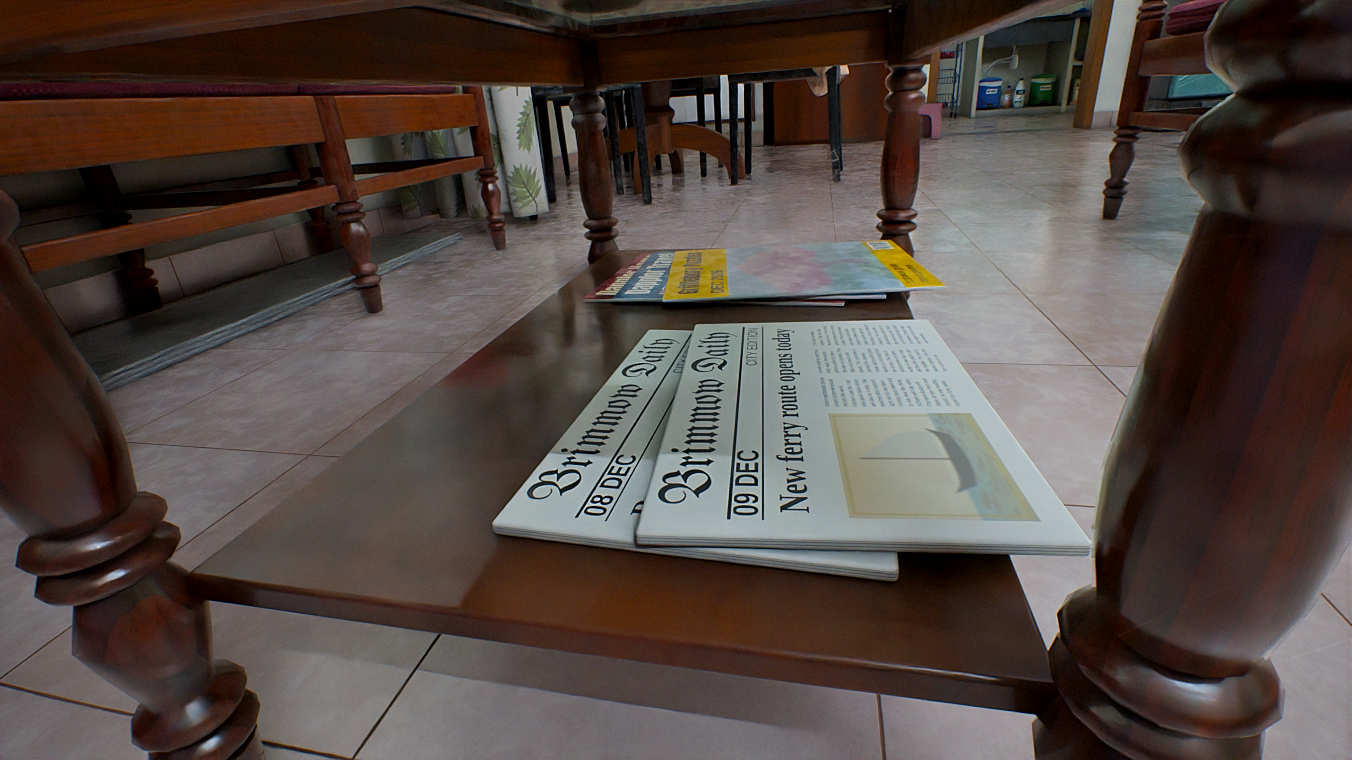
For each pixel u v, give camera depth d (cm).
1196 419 13.2
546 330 57.3
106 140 73.0
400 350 99.3
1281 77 10.9
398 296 130.5
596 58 77.8
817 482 29.3
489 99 185.3
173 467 68.9
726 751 34.4
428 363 93.0
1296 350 11.8
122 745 37.2
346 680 40.6
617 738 35.6
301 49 35.2
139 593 26.6
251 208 92.7
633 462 33.7
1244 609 13.7
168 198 120.0
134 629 26.3
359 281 116.3
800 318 55.4
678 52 75.6
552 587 26.3
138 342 105.9
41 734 38.2
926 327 46.9
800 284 60.0
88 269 125.4
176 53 28.4
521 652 41.8
